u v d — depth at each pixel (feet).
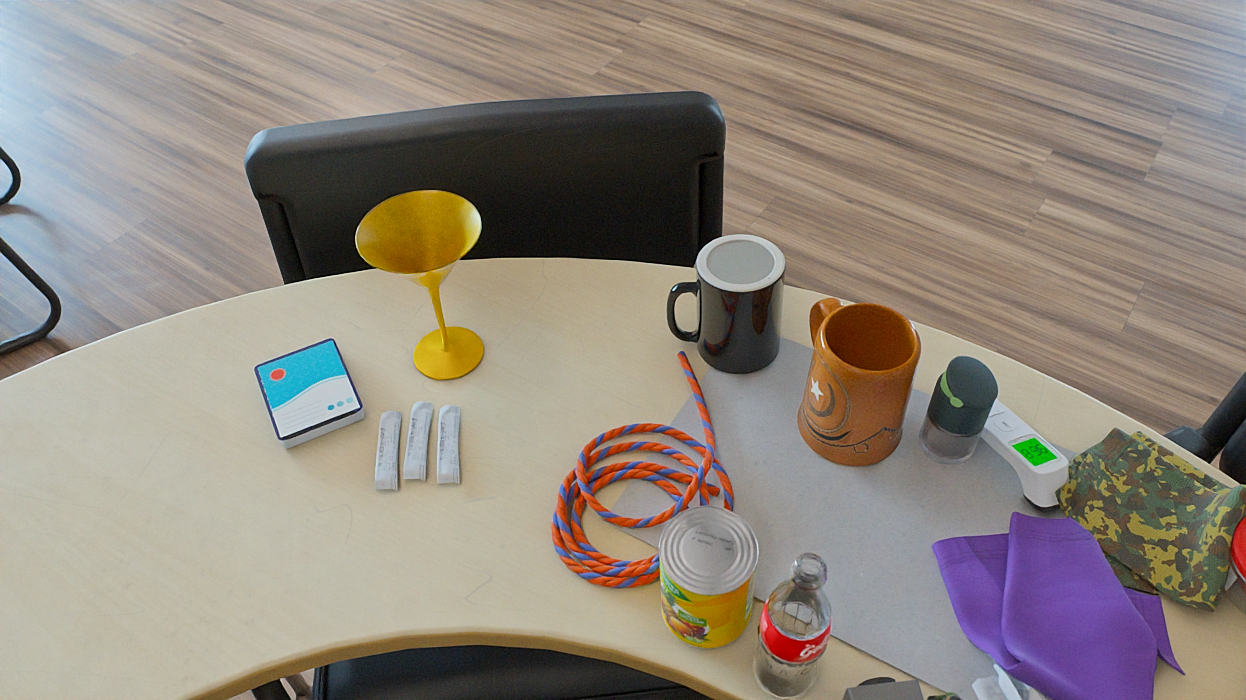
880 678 2.399
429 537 2.856
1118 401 6.150
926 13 9.367
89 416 3.203
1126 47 8.874
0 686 2.584
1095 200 7.454
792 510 2.867
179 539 2.877
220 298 7.042
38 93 8.958
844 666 2.553
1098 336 6.523
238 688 2.613
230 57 9.247
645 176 3.830
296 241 3.892
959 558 2.702
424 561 2.803
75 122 8.615
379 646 2.670
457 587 2.744
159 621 2.700
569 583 2.742
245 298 3.552
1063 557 2.661
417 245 3.063
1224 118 8.110
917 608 2.646
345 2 9.874
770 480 2.940
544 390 3.215
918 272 6.986
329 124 3.691
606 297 3.494
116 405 3.231
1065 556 2.663
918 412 3.093
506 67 8.956
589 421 3.123
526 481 2.977
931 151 7.921
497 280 3.571
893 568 2.729
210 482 3.011
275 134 3.667
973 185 7.617
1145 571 2.670
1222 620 2.598
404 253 3.041
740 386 3.188
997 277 6.927
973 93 8.450
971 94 8.441
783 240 7.258
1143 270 6.929
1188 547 2.702
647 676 3.516
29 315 6.992
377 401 3.207
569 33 9.319
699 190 3.980
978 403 2.724
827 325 2.806
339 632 2.663
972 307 6.739
